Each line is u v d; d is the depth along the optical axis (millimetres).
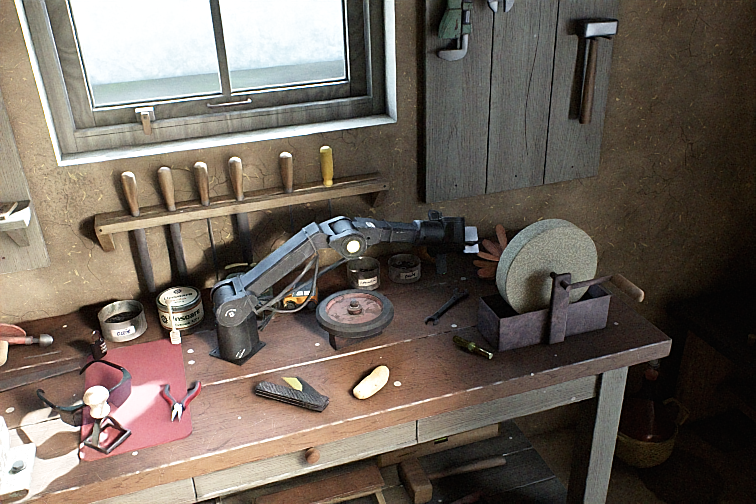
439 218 1545
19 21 1378
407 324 1561
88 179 1555
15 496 1138
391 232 1462
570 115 1864
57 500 1154
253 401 1338
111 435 1260
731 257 2349
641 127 1986
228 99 1692
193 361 1462
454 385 1361
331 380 1389
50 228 1575
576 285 1390
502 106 1786
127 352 1493
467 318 1575
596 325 1509
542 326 1458
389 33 1667
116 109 1620
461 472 1954
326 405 1314
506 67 1741
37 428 1290
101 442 1244
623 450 2241
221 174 1649
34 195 1532
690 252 2275
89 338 1554
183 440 1247
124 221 1548
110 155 1574
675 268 2285
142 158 1573
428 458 2036
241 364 1442
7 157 1461
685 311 2261
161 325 1592
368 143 1734
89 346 1525
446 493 1914
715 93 2016
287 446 1263
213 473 1311
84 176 1549
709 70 1973
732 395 2346
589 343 1472
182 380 1399
